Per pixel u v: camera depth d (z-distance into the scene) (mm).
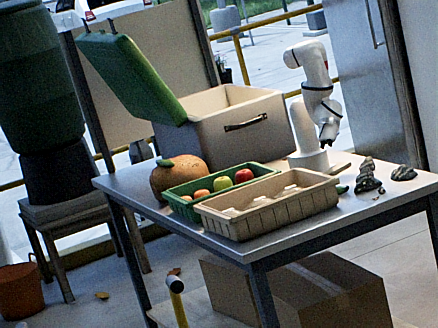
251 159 4411
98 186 4845
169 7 4898
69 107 5937
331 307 3943
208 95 4846
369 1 6162
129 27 4837
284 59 3884
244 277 4501
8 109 5827
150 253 6640
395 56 6218
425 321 4753
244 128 4362
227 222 3471
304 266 4308
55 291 6361
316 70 3806
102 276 6425
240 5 24885
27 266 6166
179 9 4921
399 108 6324
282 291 4101
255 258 3424
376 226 3649
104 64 4401
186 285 5929
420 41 6013
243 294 4581
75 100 5984
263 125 4399
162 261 6433
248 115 4356
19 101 5798
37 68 5764
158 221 4306
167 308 5106
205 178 4086
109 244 6790
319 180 3711
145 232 6880
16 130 5893
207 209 3621
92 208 6094
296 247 3527
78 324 5737
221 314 4872
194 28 4976
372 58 6381
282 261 3517
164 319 4977
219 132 4314
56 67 5841
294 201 3560
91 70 4808
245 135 4372
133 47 4064
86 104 4827
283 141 4460
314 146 4030
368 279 4014
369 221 3631
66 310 5994
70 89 5933
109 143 4930
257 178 3890
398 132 6441
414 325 4740
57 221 5998
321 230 3509
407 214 3694
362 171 3842
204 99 4842
